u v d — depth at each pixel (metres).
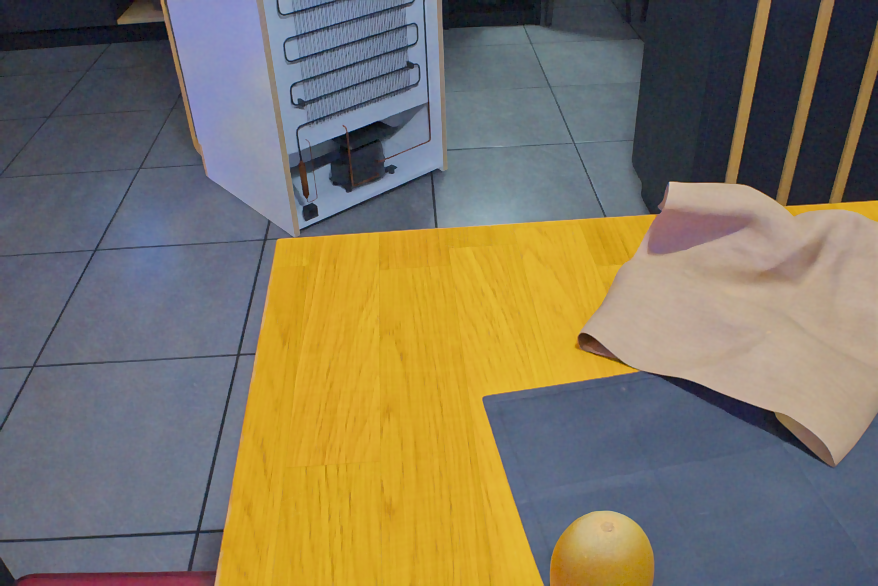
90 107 2.937
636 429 0.513
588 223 0.718
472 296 0.637
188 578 0.773
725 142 1.702
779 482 0.472
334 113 2.071
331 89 2.056
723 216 0.615
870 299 0.567
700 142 1.700
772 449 0.492
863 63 1.609
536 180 2.341
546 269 0.663
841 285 0.584
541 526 0.455
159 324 1.855
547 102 2.796
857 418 0.499
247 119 2.052
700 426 0.512
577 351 0.578
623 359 0.563
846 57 1.600
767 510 0.457
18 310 1.921
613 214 2.171
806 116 1.661
